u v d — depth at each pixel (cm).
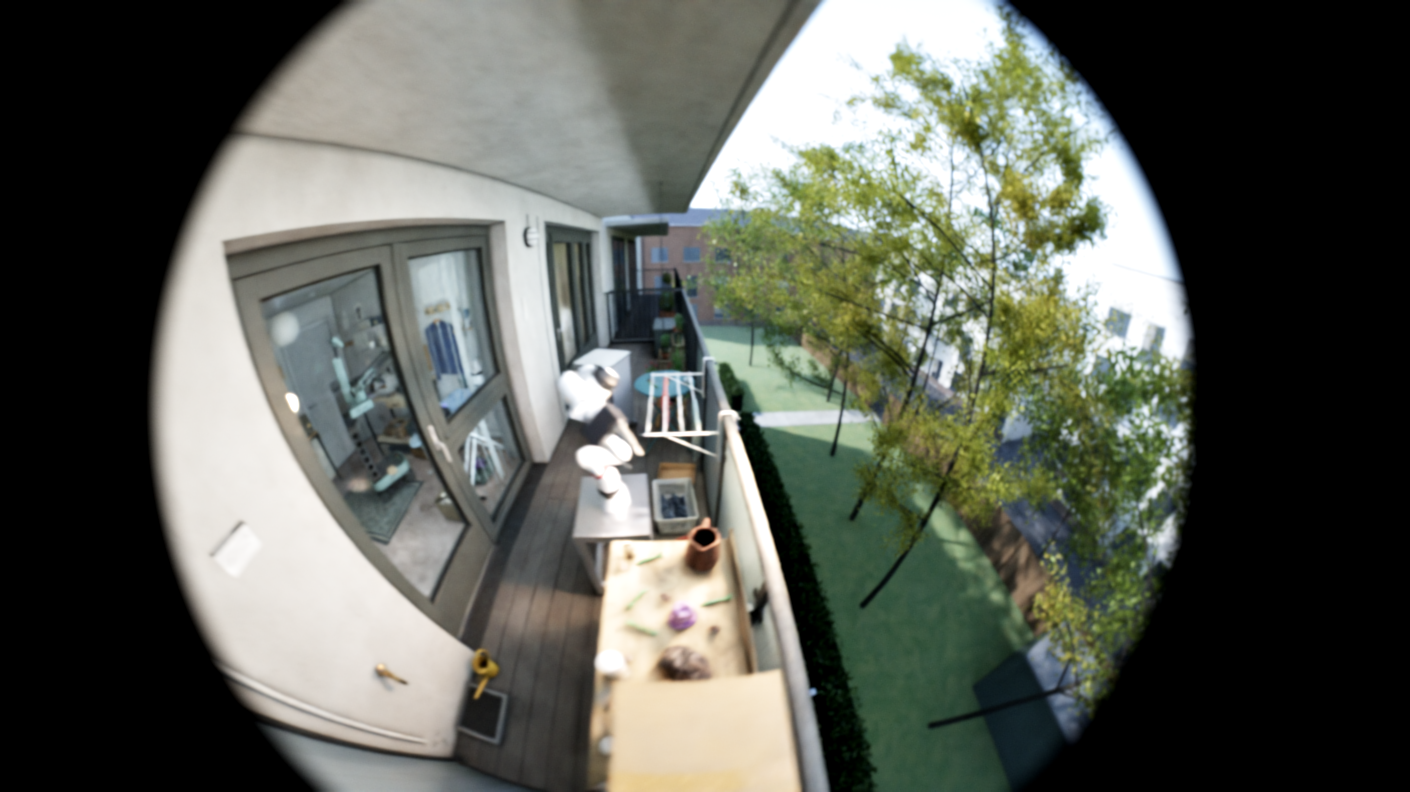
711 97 79.2
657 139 132.2
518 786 48.1
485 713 84.1
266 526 25.7
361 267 76.5
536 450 289.2
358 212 56.1
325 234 49.0
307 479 52.7
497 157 115.2
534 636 140.4
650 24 33.6
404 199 79.6
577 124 98.8
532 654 128.7
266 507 27.4
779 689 40.4
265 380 34.9
